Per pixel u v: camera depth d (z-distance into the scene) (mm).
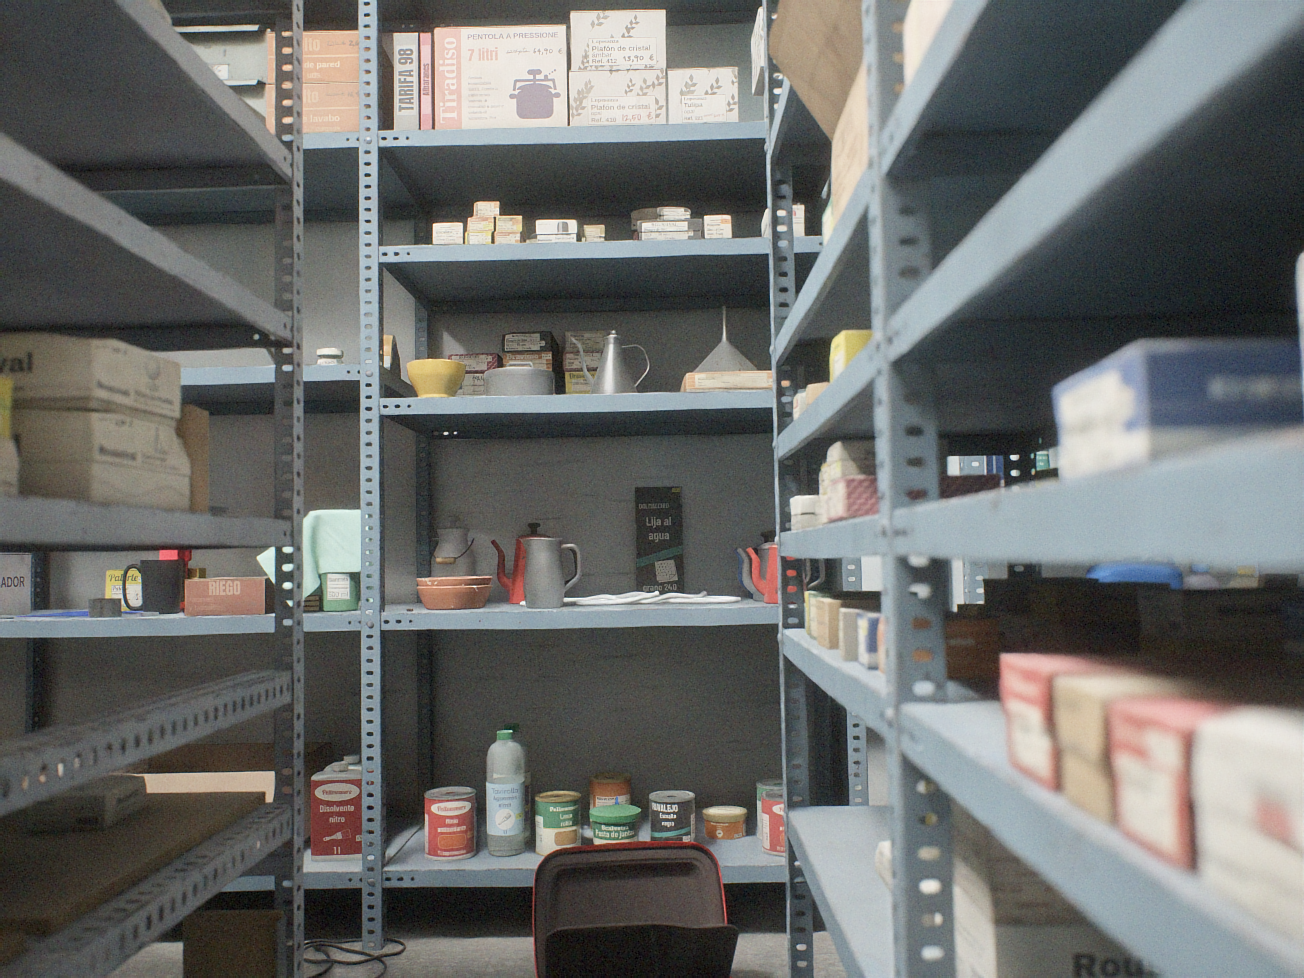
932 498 831
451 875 2182
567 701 2711
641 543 2695
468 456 2751
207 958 1359
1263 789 330
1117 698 451
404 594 2733
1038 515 507
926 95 700
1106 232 611
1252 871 339
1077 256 660
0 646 2742
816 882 1311
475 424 2701
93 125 1341
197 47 2348
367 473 2229
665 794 2319
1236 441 425
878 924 1128
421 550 2717
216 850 1192
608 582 2727
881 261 844
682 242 2248
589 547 2733
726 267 2476
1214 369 427
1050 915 874
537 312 2742
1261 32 311
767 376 2260
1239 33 323
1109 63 729
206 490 1288
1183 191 542
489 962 2098
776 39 1180
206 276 1169
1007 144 844
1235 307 813
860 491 1146
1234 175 520
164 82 1225
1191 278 721
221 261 2790
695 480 2738
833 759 2634
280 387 1470
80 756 901
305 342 2774
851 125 1096
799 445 1429
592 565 2730
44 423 951
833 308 1445
